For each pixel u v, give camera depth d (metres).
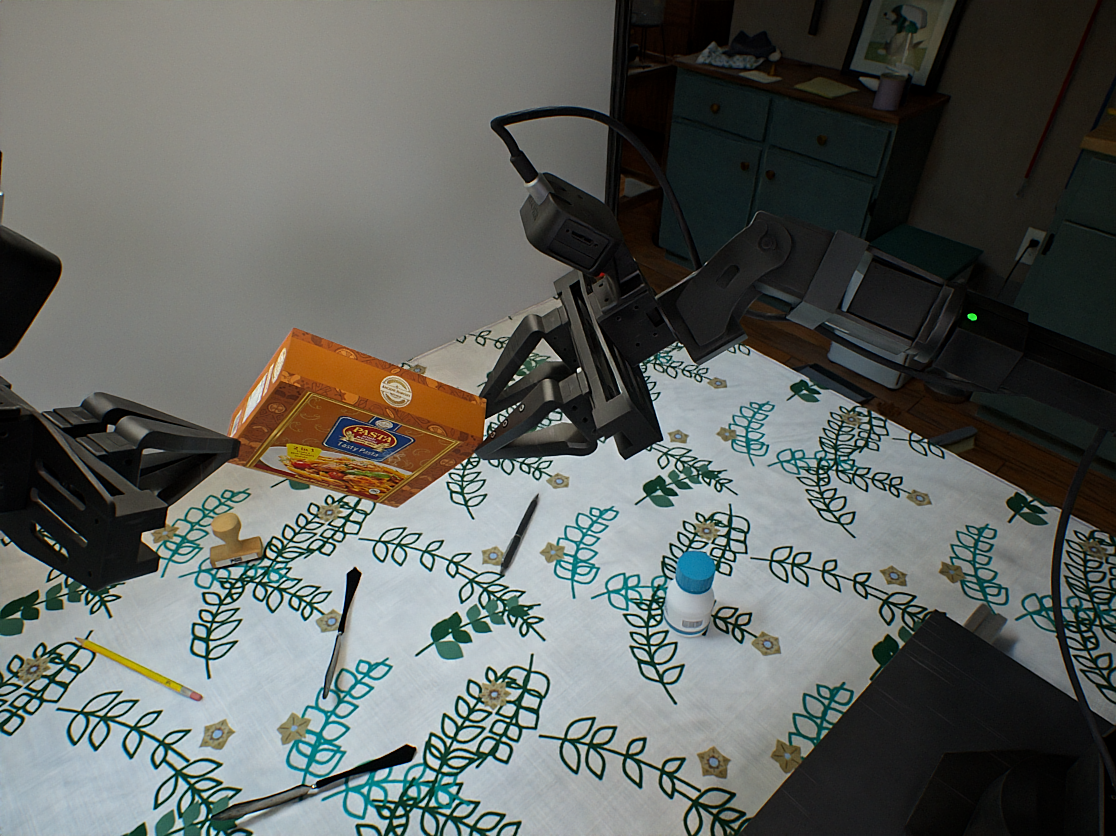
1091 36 2.096
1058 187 2.310
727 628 0.848
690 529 0.963
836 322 0.439
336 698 0.773
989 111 2.356
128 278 0.884
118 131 0.805
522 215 0.406
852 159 2.382
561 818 0.686
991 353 0.387
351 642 0.825
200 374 1.004
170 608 0.855
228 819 0.670
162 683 0.777
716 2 3.663
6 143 0.745
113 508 0.295
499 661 0.810
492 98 1.108
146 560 0.317
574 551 0.931
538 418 0.439
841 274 0.406
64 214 0.808
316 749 0.731
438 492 1.007
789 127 2.489
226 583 0.884
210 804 0.689
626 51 1.216
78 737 0.736
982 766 0.684
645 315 0.438
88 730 0.742
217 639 0.825
